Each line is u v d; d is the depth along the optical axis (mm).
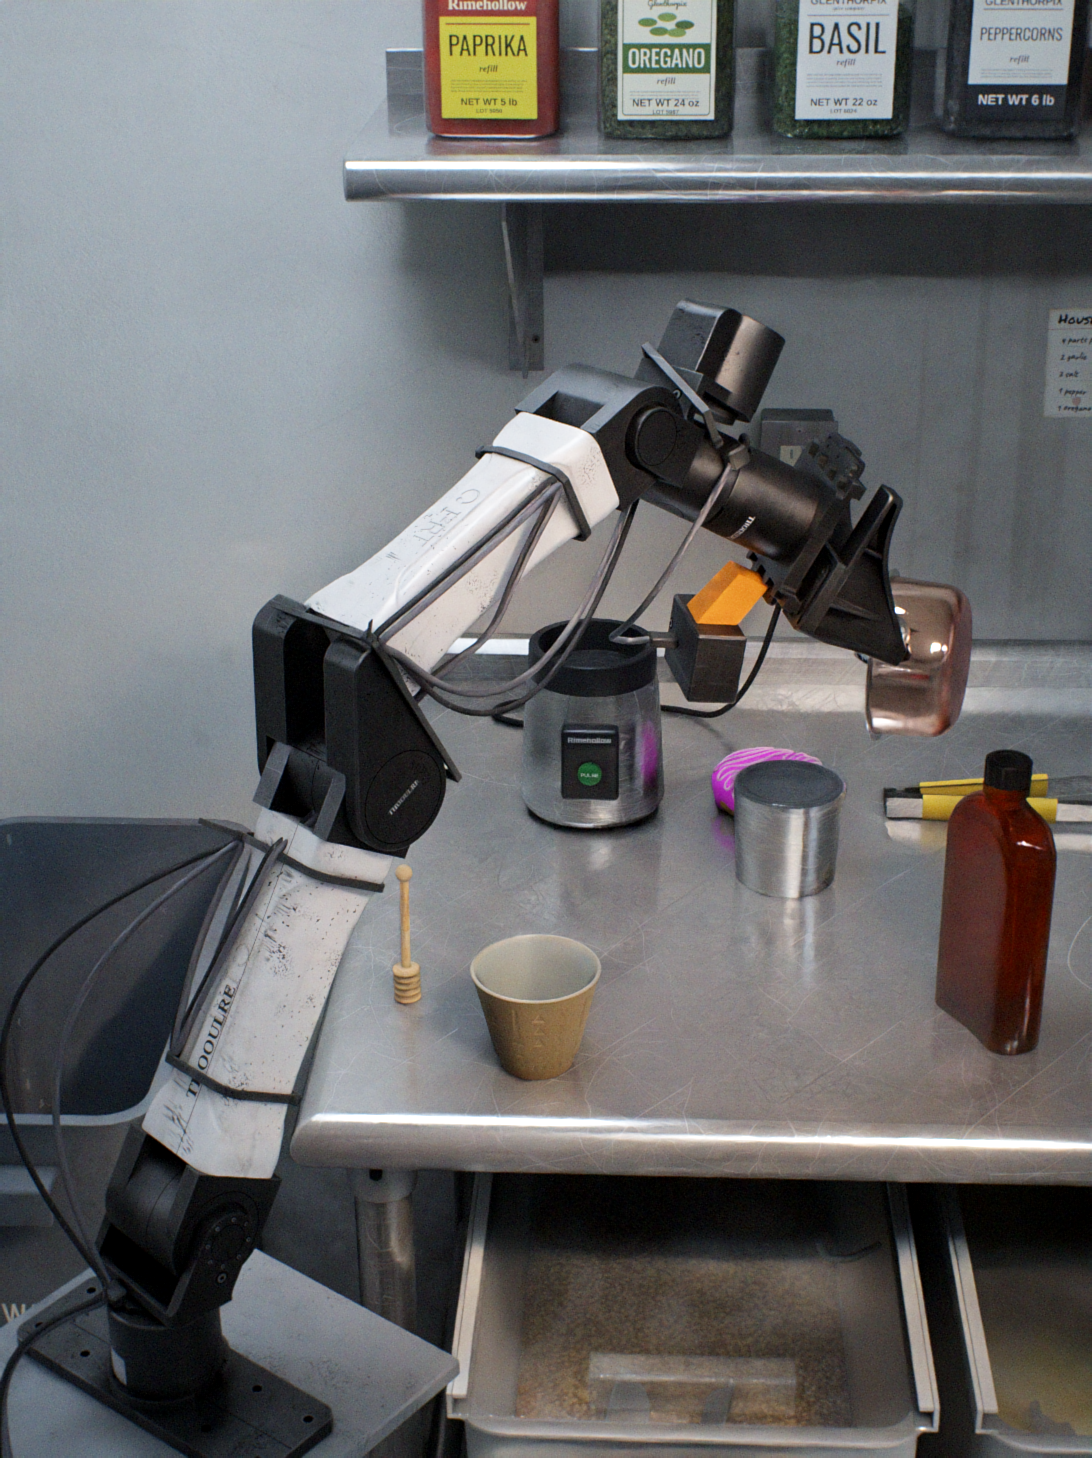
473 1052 1569
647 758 1854
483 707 2094
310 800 1210
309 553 2141
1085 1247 2130
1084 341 2014
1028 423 2050
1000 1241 2139
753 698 2108
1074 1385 1956
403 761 1188
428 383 2063
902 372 2035
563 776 1832
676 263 2003
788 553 1351
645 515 2108
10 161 1993
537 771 1860
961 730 2040
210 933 1976
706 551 2120
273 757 1223
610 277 2011
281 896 1202
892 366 2034
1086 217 1967
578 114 1839
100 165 1991
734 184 1673
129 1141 1236
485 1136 1492
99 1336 1302
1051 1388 1952
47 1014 2260
